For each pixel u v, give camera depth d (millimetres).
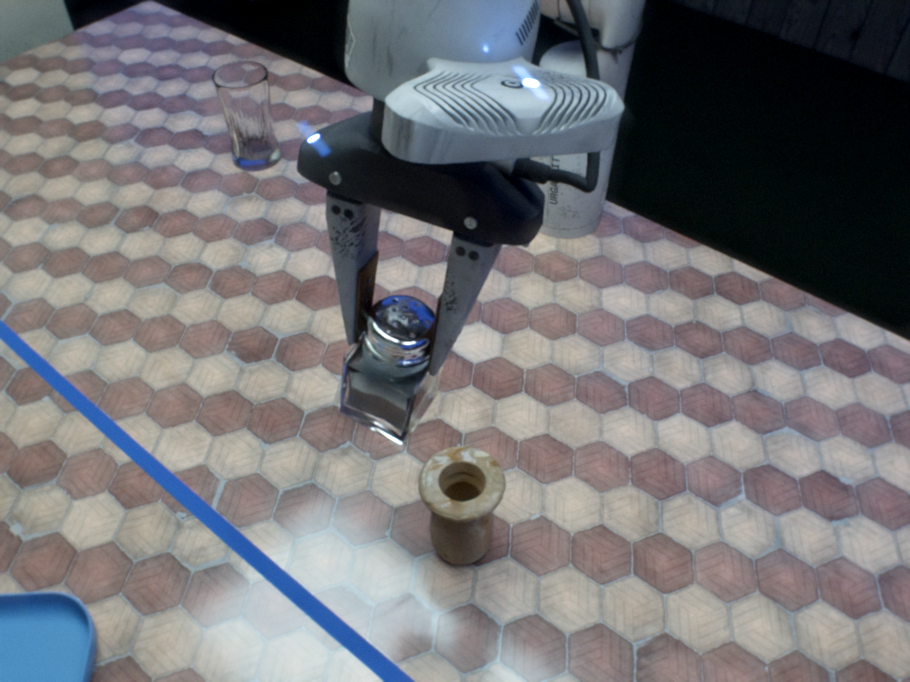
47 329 768
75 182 937
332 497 642
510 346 760
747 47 2944
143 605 575
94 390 715
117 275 823
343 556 606
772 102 2663
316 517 629
